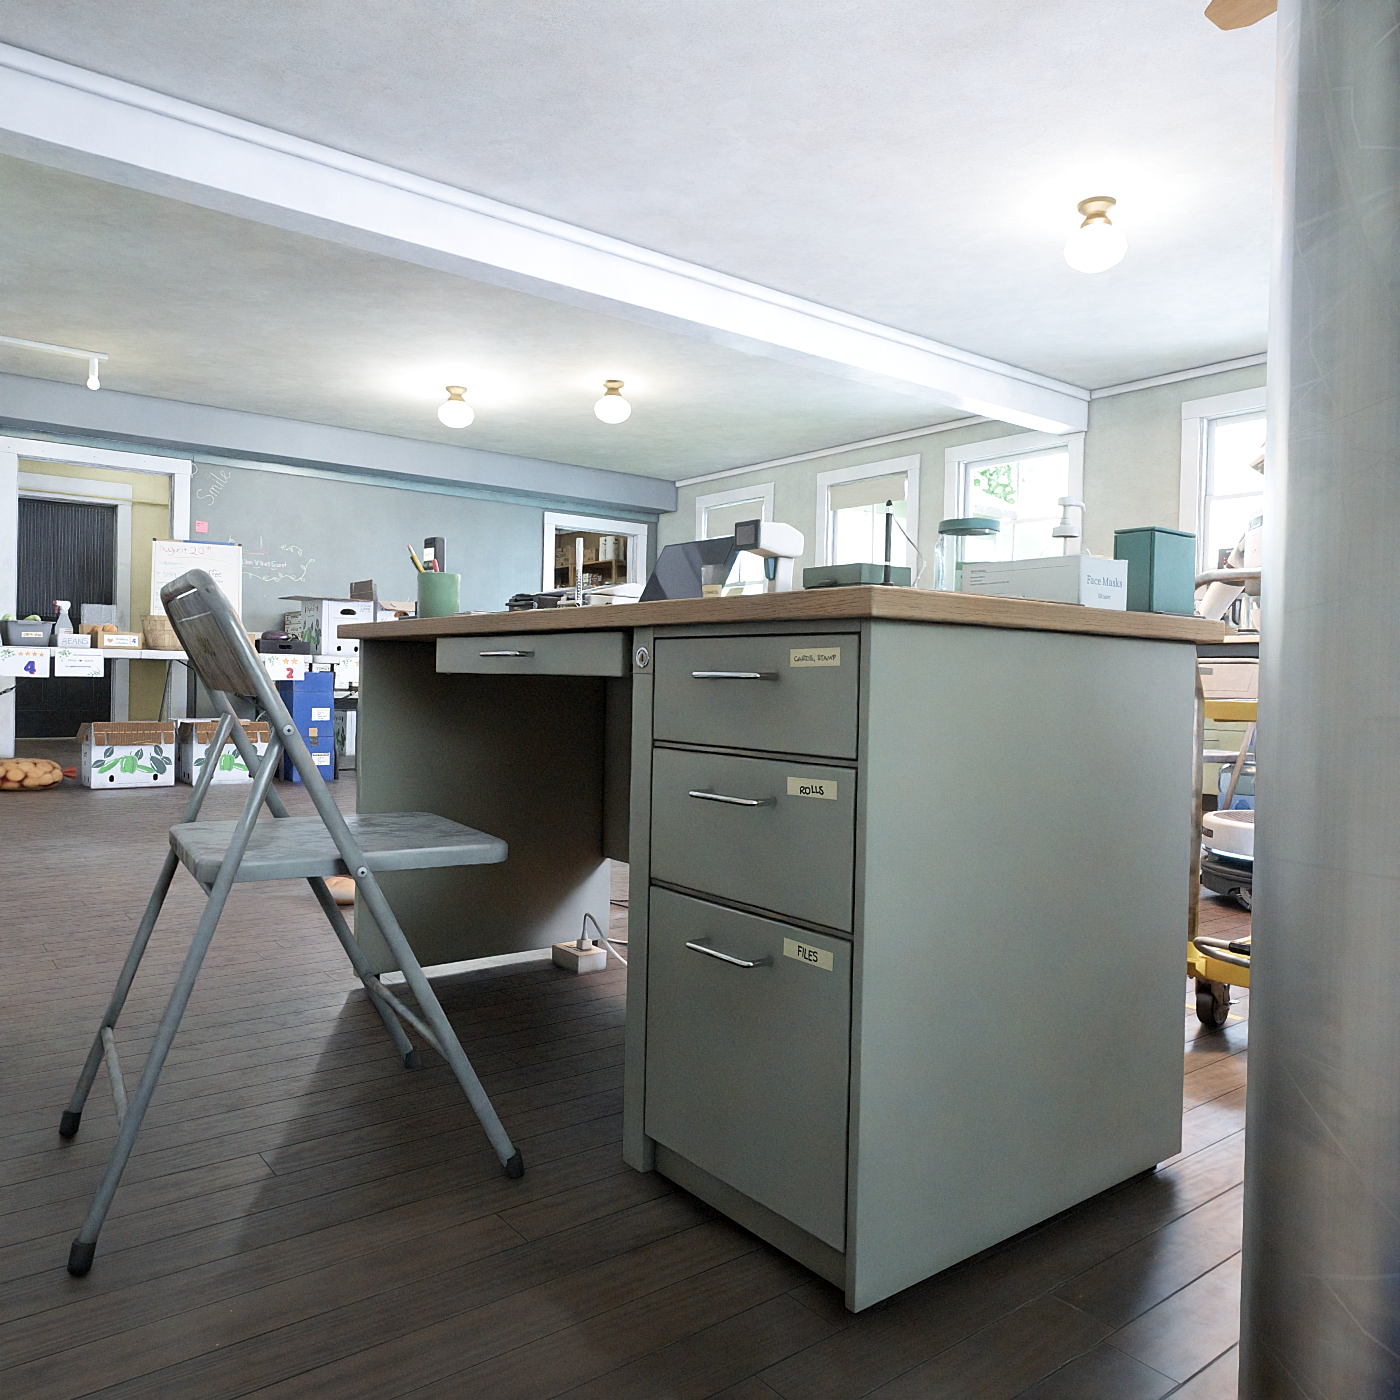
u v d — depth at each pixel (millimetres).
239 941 2579
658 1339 1065
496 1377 1002
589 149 3876
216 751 1587
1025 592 1381
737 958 1179
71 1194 1330
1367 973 95
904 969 1114
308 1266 1182
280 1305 1108
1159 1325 1107
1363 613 96
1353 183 98
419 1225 1274
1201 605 3645
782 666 1175
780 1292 1152
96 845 3904
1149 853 1404
